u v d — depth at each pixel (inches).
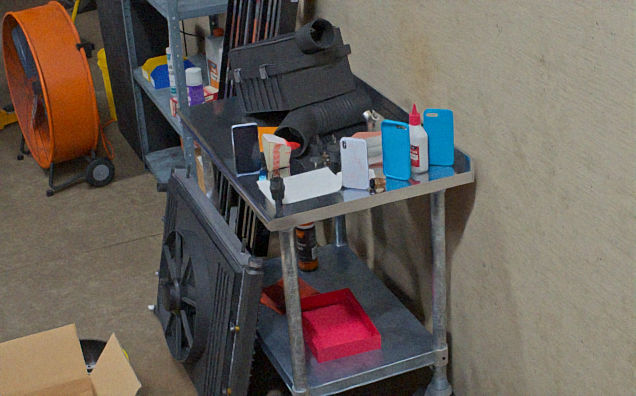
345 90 126.63
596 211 96.62
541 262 108.45
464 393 134.12
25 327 158.26
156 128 207.80
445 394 128.21
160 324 157.11
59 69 189.15
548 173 103.27
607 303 98.12
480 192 117.94
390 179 114.14
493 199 115.40
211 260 130.86
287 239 111.75
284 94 123.07
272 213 108.81
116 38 202.98
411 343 127.83
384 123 112.36
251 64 127.74
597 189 95.66
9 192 202.52
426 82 124.47
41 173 209.56
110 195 198.18
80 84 191.01
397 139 112.32
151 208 192.12
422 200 133.27
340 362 125.31
